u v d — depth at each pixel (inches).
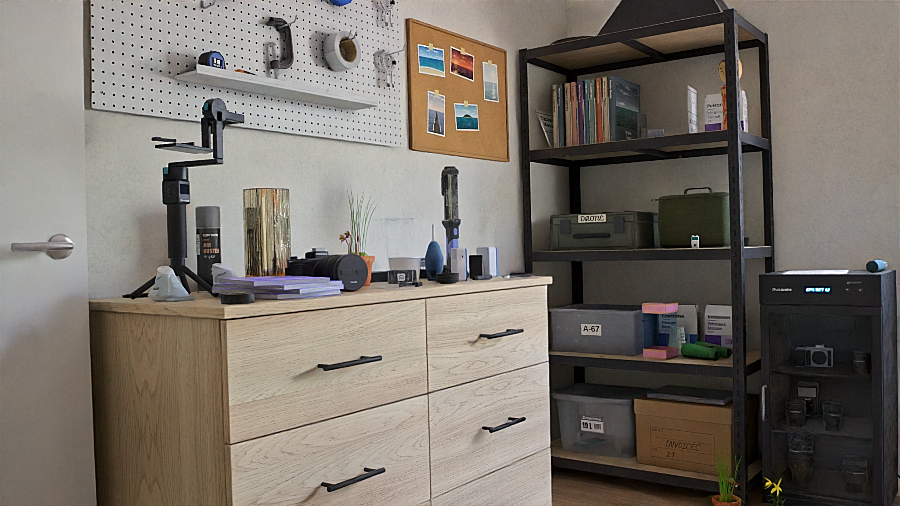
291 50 88.09
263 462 58.84
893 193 112.47
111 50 71.61
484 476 82.27
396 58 104.13
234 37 82.93
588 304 137.97
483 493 82.02
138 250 74.62
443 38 113.16
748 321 125.58
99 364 67.26
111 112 72.57
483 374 82.38
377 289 74.40
